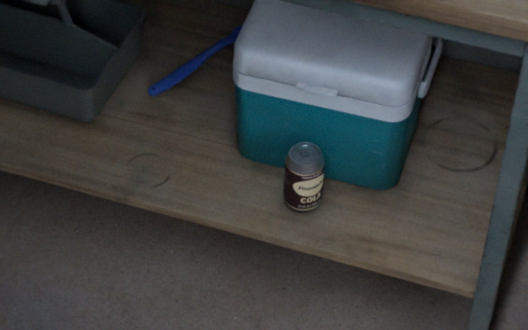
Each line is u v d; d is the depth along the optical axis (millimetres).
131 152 2563
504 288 2718
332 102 2374
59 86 2548
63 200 2853
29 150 2563
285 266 2746
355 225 2454
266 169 2540
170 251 2767
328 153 2474
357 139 2425
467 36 1972
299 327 2648
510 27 1904
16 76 2576
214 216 2463
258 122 2468
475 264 2399
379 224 2456
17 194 2862
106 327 2642
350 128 2410
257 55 2355
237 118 2496
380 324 2656
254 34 2383
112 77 2622
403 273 2388
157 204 2480
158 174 2528
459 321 2663
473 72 2718
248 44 2366
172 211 2475
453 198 2499
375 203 2489
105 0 2698
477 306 2379
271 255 2764
